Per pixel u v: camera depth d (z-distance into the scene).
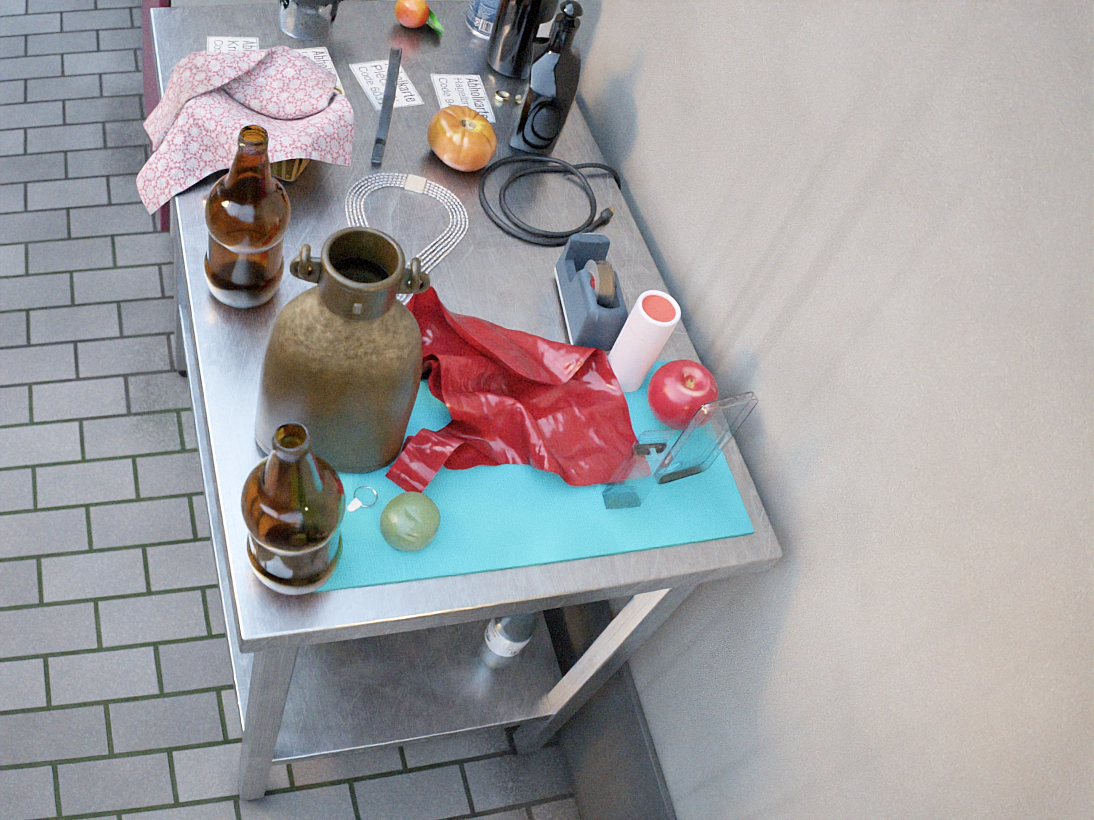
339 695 1.627
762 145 1.140
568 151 1.462
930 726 0.929
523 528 1.104
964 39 0.812
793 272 1.112
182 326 2.005
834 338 1.052
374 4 1.614
